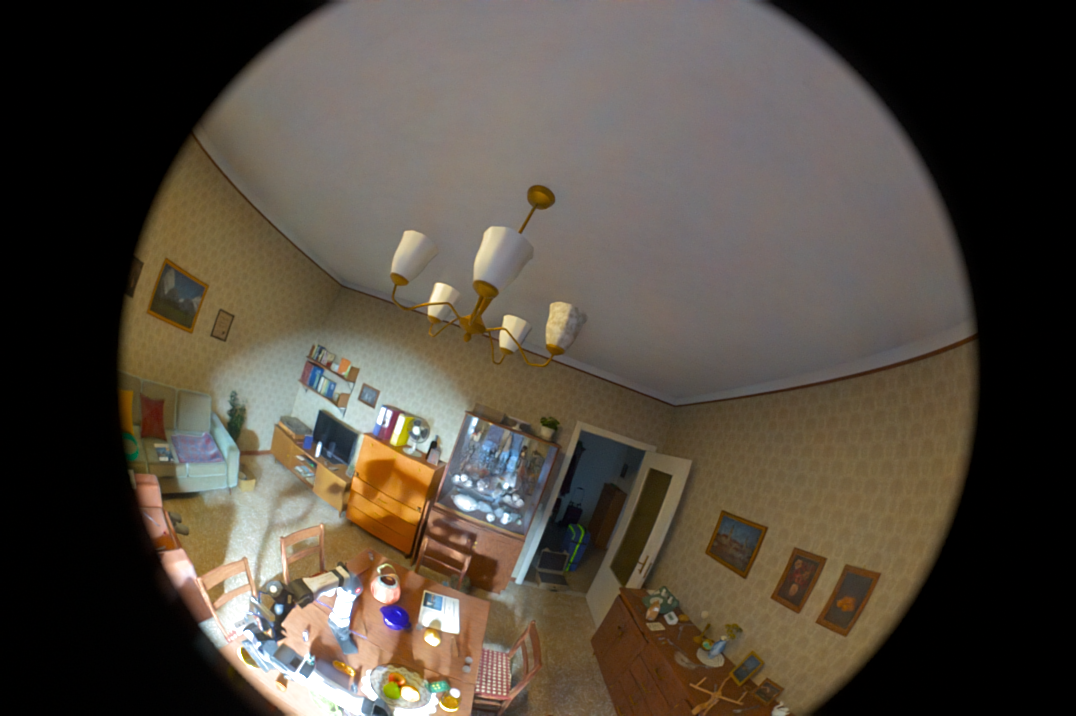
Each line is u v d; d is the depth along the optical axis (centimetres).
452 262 169.5
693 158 51.7
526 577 265.8
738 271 85.6
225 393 131.6
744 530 124.8
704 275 98.4
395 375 281.6
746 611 81.5
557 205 93.3
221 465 88.6
